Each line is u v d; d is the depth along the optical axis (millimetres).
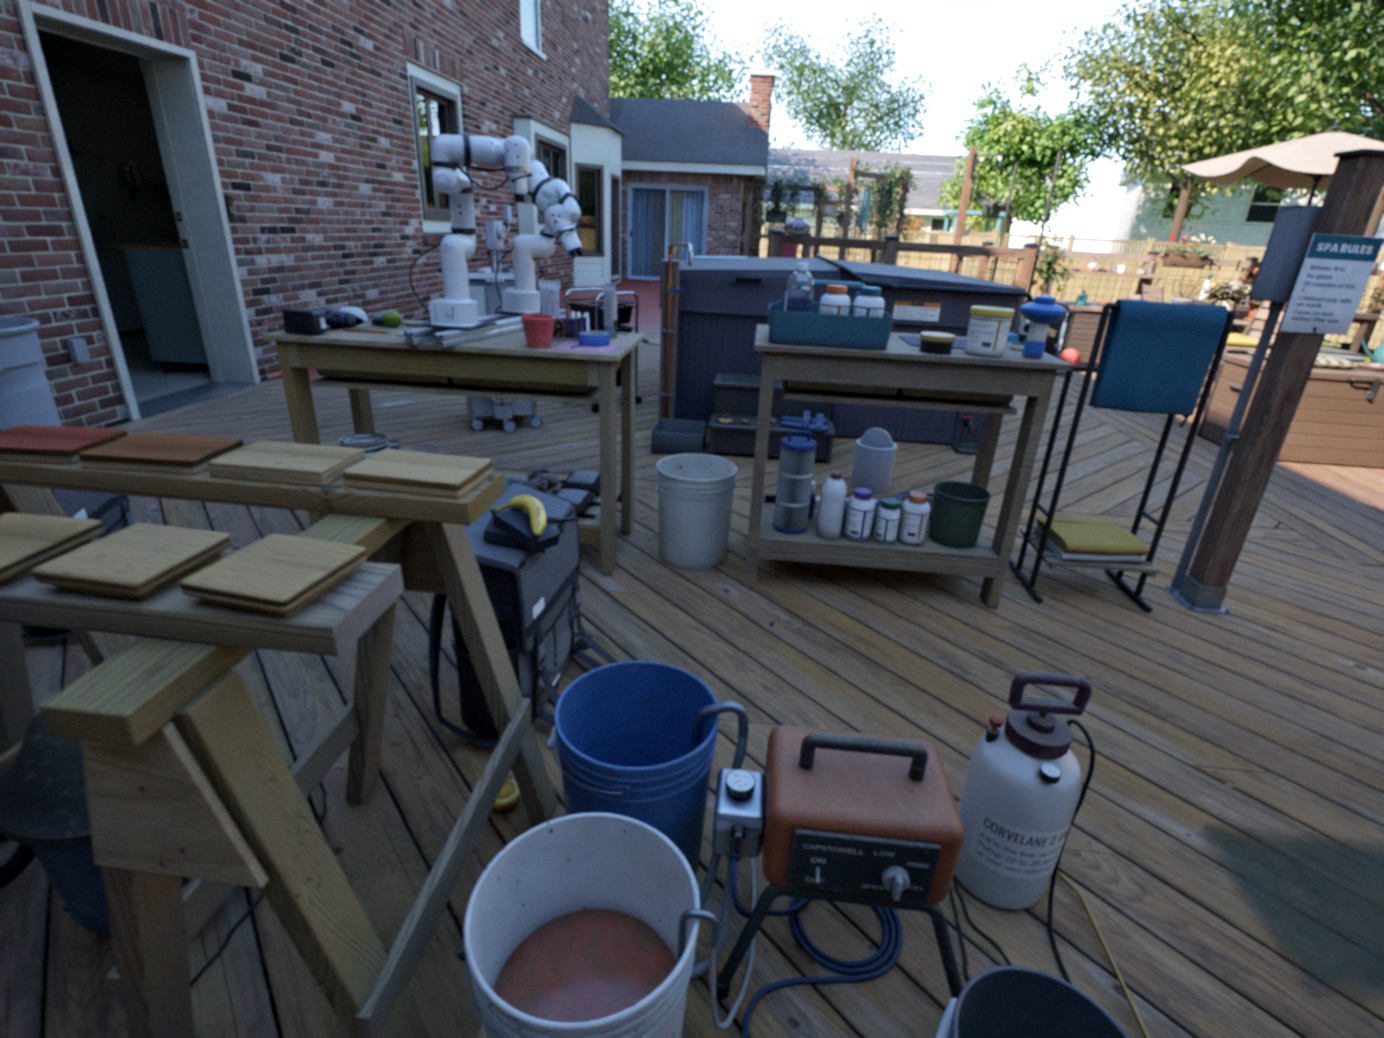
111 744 656
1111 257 8661
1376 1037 1090
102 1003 1056
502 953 971
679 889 955
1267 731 1803
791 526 2370
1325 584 2642
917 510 2277
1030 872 1228
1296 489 3726
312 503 1020
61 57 6118
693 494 2385
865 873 1032
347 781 1423
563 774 1209
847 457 3889
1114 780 1614
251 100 4634
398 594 807
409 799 1468
